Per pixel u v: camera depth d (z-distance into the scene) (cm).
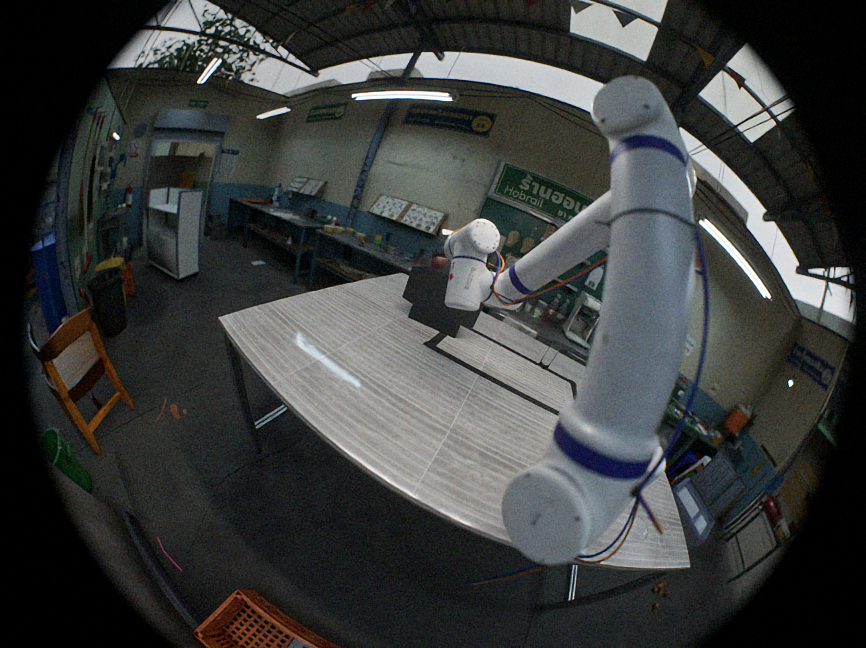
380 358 76.7
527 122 183.2
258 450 92.8
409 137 236.8
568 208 187.7
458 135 216.1
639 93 13.4
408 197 261.9
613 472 18.0
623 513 42.3
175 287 158.8
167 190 141.8
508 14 102.9
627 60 89.4
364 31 169.9
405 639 36.5
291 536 65.8
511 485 28.1
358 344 78.7
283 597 37.0
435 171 240.0
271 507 73.2
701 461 113.1
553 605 50.6
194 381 102.7
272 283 256.0
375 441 48.8
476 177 225.7
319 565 59.2
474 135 209.8
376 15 134.1
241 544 48.5
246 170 315.7
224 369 125.7
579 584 66.1
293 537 65.8
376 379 67.3
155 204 131.1
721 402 152.8
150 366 83.5
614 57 98.0
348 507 92.5
